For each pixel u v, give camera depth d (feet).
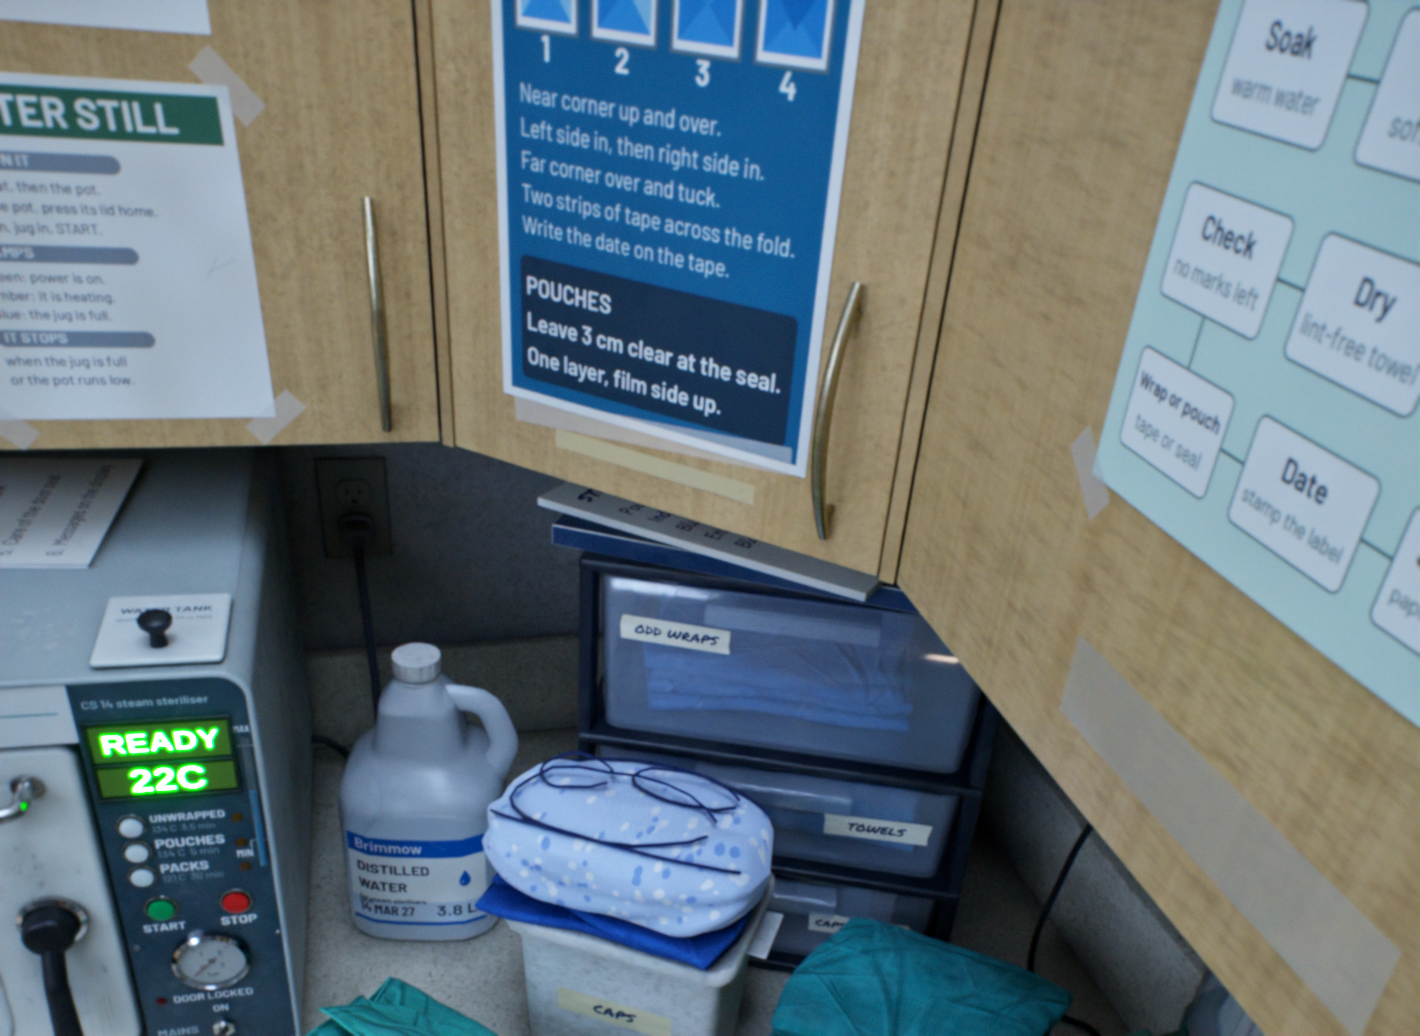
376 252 3.066
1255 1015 1.823
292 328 3.194
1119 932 4.045
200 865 3.325
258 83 2.905
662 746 3.769
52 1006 3.323
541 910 3.402
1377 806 1.572
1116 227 1.985
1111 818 2.119
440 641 4.987
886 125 2.463
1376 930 1.591
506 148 2.918
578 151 2.826
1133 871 2.073
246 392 3.253
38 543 3.483
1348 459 1.567
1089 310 2.067
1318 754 1.656
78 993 3.477
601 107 2.752
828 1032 3.251
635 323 2.942
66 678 2.969
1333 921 1.657
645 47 2.644
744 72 2.559
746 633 3.538
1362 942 1.615
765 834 3.357
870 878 3.918
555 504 3.567
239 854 3.329
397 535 4.707
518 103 2.852
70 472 3.862
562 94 2.787
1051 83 2.135
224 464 4.012
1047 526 2.235
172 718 3.069
